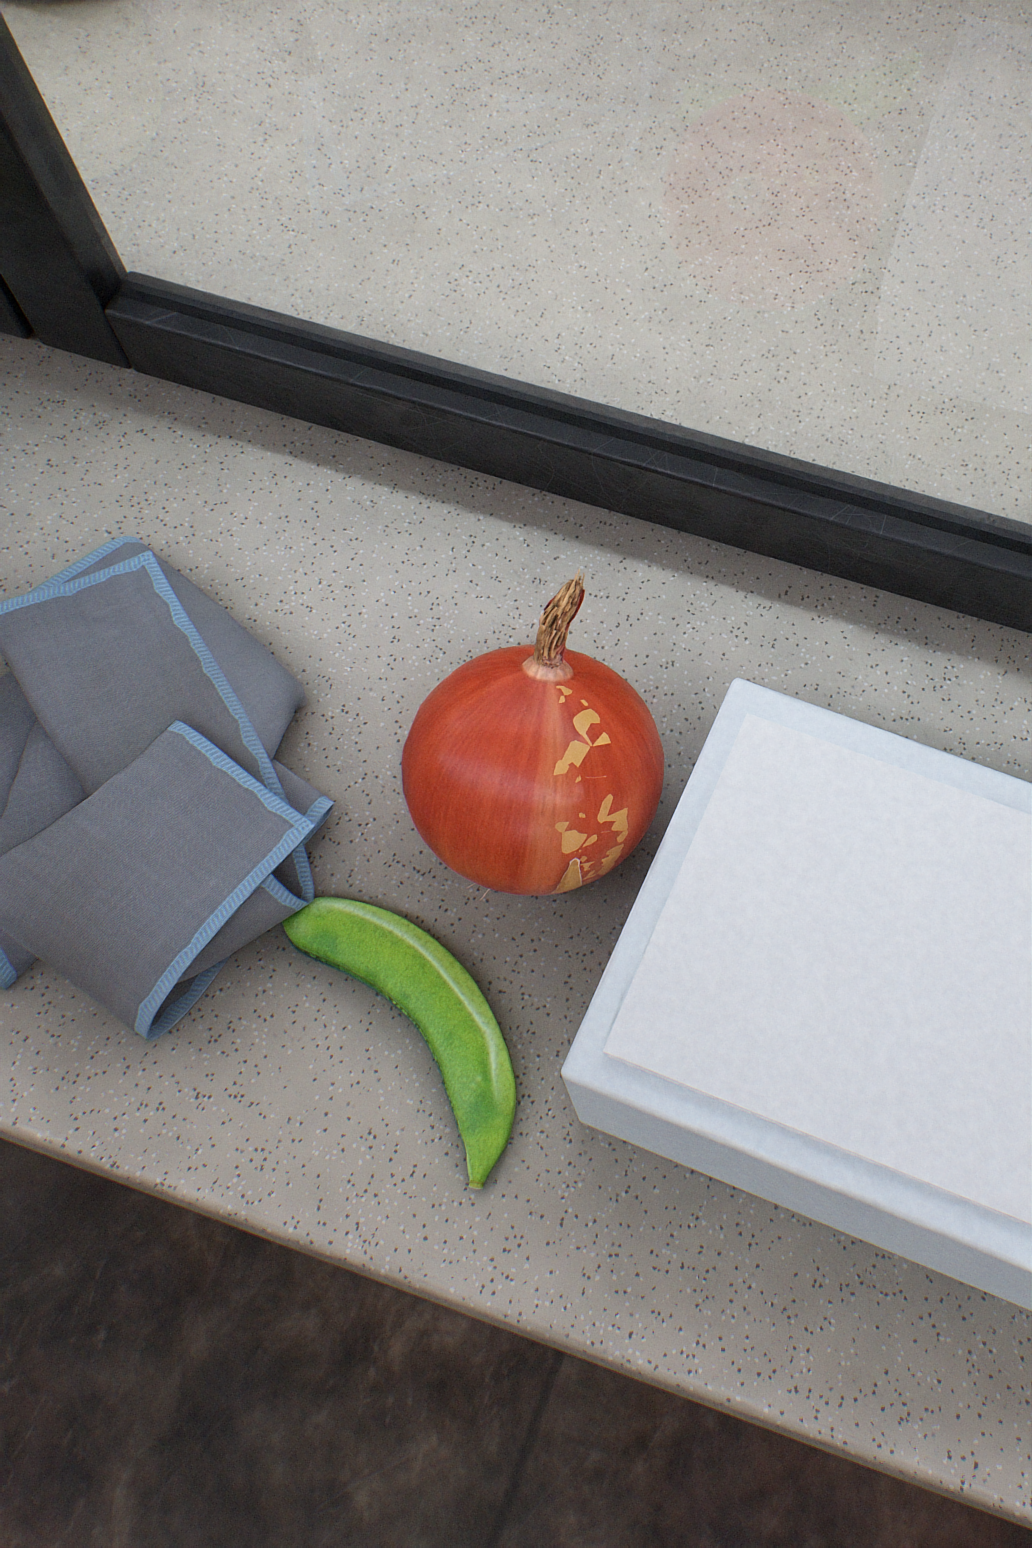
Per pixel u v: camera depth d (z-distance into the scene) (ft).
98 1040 1.799
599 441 1.956
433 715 1.745
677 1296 1.677
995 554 1.881
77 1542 3.869
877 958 1.626
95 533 2.069
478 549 2.048
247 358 2.029
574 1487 3.895
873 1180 1.547
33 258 2.000
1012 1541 3.828
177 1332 4.058
